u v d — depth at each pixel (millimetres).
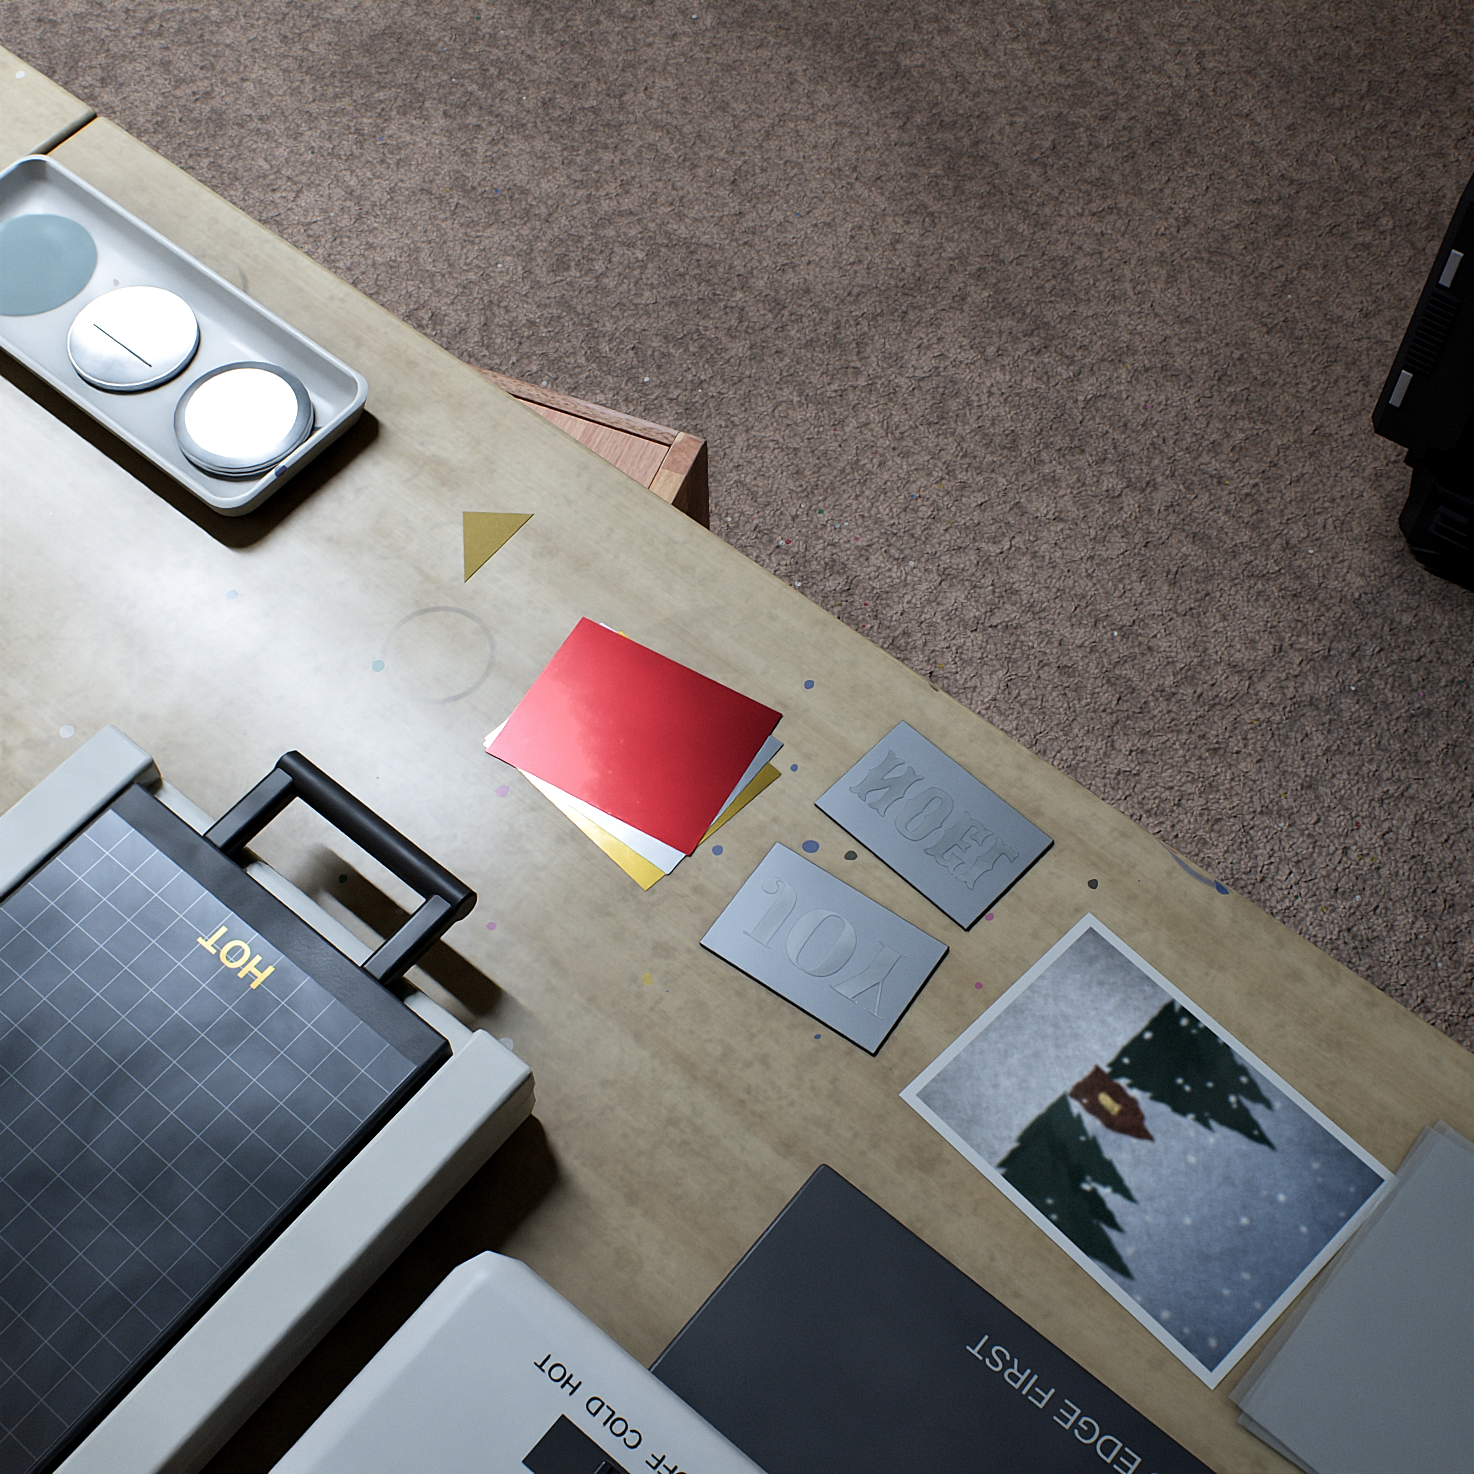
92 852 732
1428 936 1744
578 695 812
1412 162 2181
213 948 714
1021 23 2286
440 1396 595
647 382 2039
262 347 893
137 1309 653
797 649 823
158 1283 657
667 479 1584
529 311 2085
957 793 789
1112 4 2300
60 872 729
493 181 2172
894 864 774
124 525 853
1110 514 1959
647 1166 719
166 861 731
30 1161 677
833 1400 635
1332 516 1957
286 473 850
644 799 789
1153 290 2095
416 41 2276
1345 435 2004
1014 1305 695
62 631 828
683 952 758
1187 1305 694
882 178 2172
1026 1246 704
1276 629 1895
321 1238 666
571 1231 708
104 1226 666
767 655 821
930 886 769
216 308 902
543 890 771
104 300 904
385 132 2208
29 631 828
